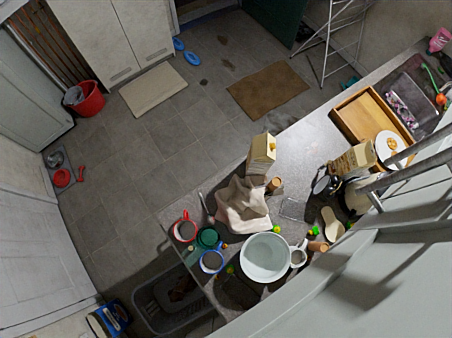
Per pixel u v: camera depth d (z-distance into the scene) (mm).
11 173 1271
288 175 861
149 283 1348
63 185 1741
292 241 785
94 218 1690
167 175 1802
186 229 795
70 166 1814
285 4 1833
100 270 1564
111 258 1596
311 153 888
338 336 117
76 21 1215
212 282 743
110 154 1859
